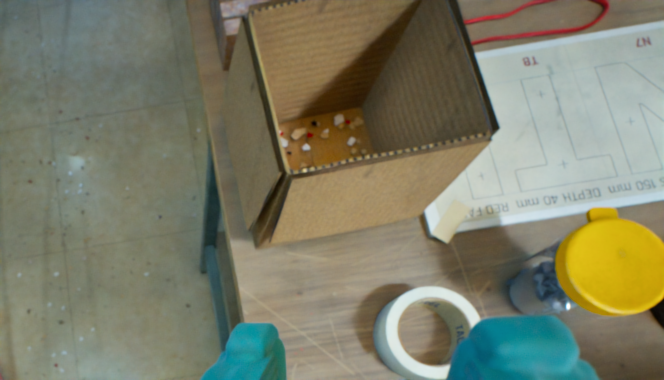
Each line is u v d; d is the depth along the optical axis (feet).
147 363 3.857
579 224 1.181
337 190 0.892
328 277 1.197
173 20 4.399
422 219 1.208
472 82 0.843
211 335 3.864
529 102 1.226
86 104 4.304
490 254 1.182
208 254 3.296
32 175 4.215
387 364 1.139
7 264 4.083
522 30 1.282
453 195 1.196
